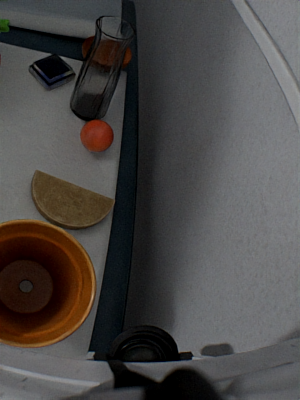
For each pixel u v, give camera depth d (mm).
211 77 374
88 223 369
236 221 225
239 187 241
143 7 1037
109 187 444
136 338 122
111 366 79
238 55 307
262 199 198
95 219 374
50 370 85
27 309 281
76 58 681
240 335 139
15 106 547
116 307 304
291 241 143
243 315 151
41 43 708
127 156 497
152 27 825
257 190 210
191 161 375
